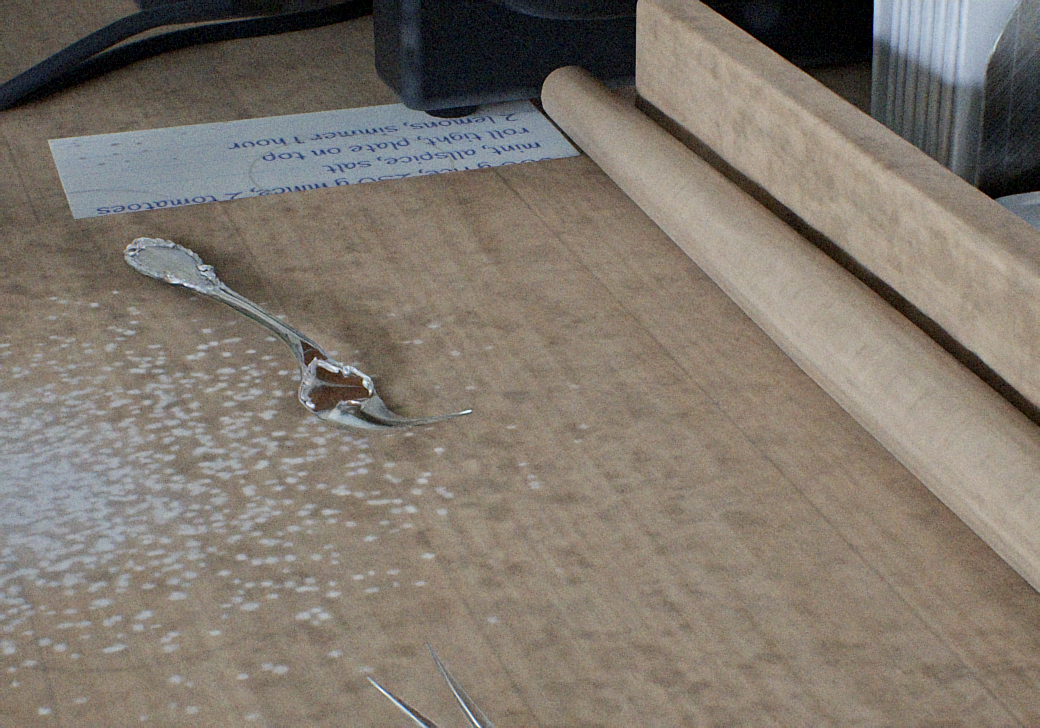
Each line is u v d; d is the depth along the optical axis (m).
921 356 0.452
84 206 0.640
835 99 0.531
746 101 0.551
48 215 0.635
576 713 0.379
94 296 0.539
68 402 0.486
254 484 0.453
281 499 0.447
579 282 0.544
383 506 0.444
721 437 0.470
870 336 0.463
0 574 0.422
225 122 0.704
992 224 0.459
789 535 0.433
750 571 0.421
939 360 0.450
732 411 0.481
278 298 0.537
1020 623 0.403
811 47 0.723
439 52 0.682
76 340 0.516
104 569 0.423
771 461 0.460
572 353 0.508
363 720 0.378
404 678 0.389
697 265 0.553
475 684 0.387
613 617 0.406
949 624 0.403
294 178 0.659
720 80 0.564
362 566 0.423
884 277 0.493
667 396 0.488
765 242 0.510
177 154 0.678
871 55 0.733
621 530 0.435
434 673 0.390
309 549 0.429
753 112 0.547
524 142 0.685
